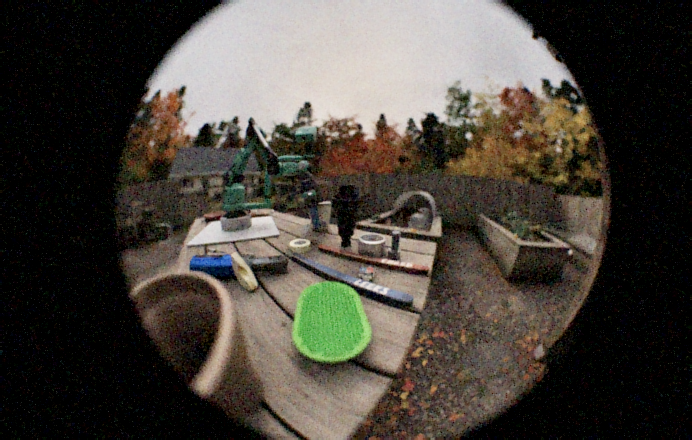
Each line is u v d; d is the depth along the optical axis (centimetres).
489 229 195.7
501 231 142.8
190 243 20.9
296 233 46.8
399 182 404.2
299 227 54.5
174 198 154.6
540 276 65.6
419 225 210.6
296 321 11.2
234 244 32.1
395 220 260.0
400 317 14.4
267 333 9.6
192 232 30.0
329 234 48.0
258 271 21.5
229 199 38.2
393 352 9.3
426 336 66.0
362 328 10.8
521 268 85.8
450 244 236.8
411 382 33.5
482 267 141.1
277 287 18.4
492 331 49.0
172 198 147.9
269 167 37.0
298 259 27.1
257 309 12.6
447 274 142.6
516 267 90.3
